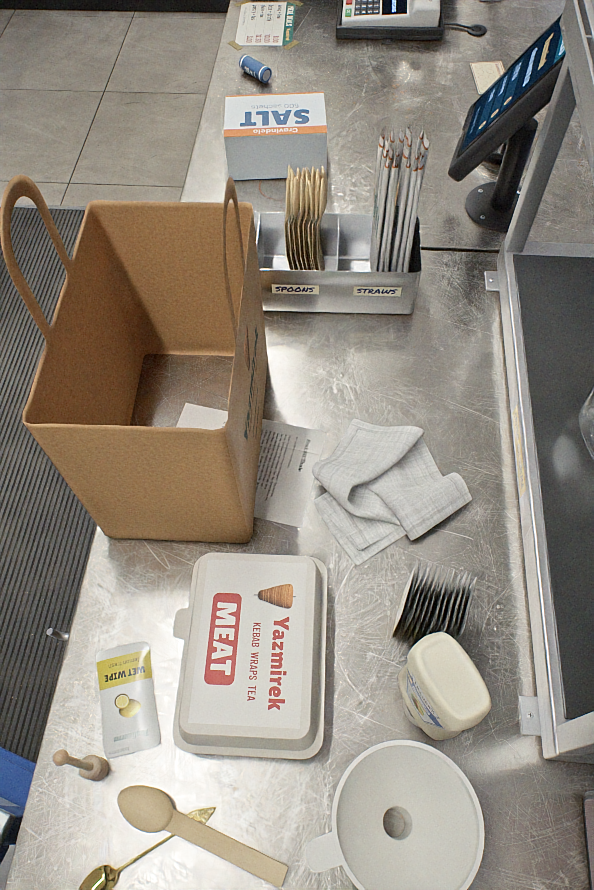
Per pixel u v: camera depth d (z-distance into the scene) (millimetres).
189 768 606
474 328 857
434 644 515
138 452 548
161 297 759
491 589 683
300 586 614
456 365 828
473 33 1197
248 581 618
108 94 2666
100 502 640
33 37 2896
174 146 2486
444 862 497
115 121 2574
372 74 1147
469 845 490
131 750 613
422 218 963
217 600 609
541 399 744
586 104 542
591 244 869
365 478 710
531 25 1210
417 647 516
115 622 677
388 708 627
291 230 836
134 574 702
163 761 610
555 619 620
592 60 560
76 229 2273
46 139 2530
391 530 713
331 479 716
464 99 1104
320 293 844
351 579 692
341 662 650
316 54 1183
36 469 1800
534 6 1243
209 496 615
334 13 1251
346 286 830
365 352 842
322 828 579
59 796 598
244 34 1222
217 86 1143
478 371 822
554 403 741
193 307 771
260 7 1268
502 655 649
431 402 801
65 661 658
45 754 616
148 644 664
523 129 847
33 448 1834
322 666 611
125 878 565
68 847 578
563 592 632
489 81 1124
